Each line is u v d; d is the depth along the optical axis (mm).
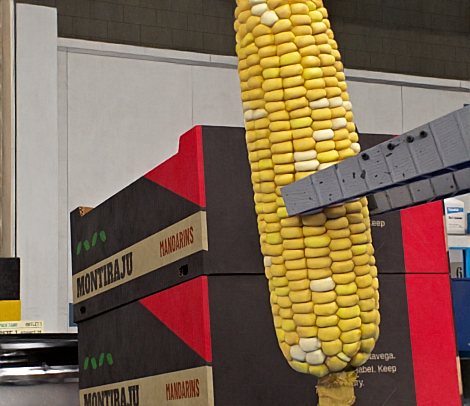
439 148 429
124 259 1436
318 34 463
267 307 1216
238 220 1220
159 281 1318
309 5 463
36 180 7715
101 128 8036
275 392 1201
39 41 7792
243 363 1194
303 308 461
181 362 1249
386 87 9349
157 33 13082
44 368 1650
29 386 1674
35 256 7676
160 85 8295
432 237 1312
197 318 1206
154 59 8280
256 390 1194
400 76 9430
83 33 12617
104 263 1512
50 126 7791
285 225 460
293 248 459
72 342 1725
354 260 462
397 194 502
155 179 1337
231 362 1189
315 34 462
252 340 1203
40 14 7809
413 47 14985
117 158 8083
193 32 13323
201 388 1192
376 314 472
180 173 1263
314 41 460
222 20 13533
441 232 1318
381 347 1259
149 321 1351
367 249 470
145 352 1362
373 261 472
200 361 1196
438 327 1291
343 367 468
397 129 9379
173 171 1283
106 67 8087
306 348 465
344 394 478
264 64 459
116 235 1468
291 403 1206
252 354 1200
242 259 1213
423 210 1314
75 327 7841
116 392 1466
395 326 1270
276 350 1211
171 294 1282
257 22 461
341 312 460
